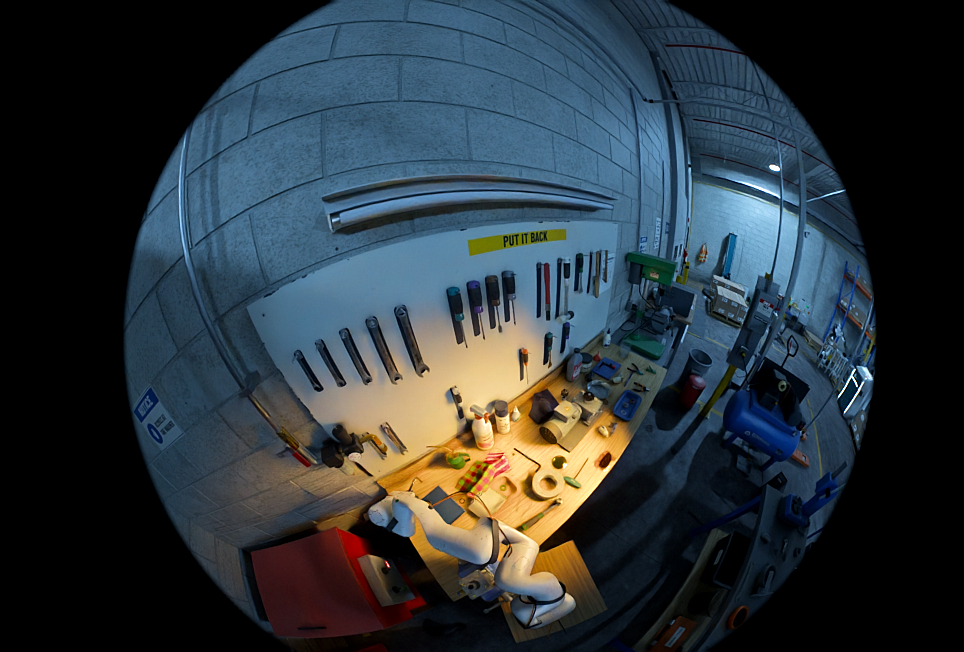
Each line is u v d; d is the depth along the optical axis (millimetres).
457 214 543
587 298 1175
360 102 215
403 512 427
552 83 444
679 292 1790
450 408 802
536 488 708
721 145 2168
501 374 923
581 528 1095
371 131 285
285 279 318
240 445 266
